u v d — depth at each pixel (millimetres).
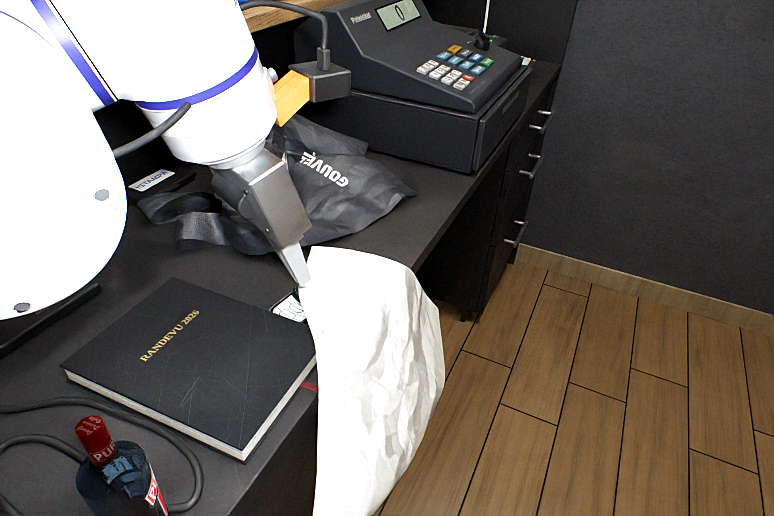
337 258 599
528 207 1849
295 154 844
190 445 452
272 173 411
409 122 888
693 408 1448
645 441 1353
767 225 1534
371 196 792
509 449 1315
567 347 1619
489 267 1525
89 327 562
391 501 1191
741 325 1726
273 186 418
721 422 1413
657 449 1335
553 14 1447
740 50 1338
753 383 1533
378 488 534
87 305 590
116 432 460
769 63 1327
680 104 1465
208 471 434
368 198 790
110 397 484
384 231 743
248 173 411
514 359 1569
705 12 1328
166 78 334
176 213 755
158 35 312
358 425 532
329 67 447
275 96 435
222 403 461
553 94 1563
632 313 1765
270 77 422
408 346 657
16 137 170
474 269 1552
